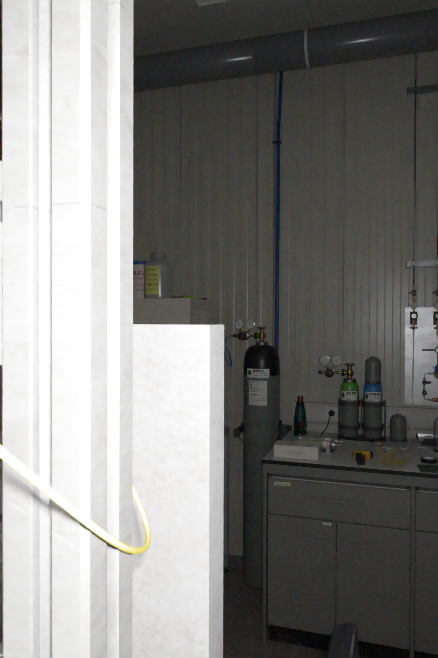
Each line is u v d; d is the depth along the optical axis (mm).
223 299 3697
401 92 3331
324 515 2720
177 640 449
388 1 2918
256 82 3609
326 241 3480
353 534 2677
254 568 3379
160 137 3826
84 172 231
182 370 445
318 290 3499
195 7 2981
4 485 243
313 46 3024
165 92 3811
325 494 2717
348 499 2683
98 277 239
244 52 3140
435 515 2560
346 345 3449
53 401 235
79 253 230
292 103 3537
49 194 250
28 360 239
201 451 441
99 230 239
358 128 3411
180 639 449
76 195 230
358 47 2969
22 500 241
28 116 237
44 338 249
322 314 3493
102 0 240
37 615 244
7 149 241
